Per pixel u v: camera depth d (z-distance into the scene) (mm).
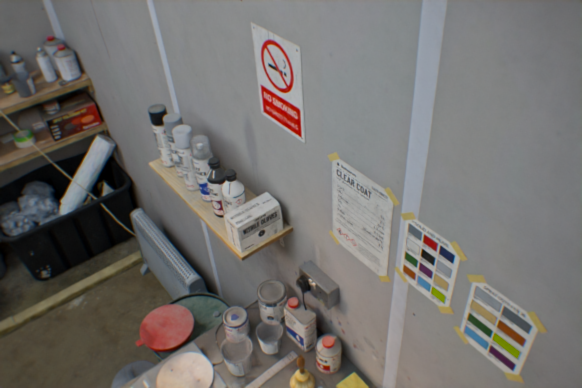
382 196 1195
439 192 1034
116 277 3299
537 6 706
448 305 1180
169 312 2203
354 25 1014
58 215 3191
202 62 1660
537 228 877
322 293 1601
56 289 3216
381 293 1404
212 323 2300
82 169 3148
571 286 875
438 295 1193
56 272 3273
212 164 1587
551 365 1000
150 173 2869
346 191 1311
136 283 3253
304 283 1636
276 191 1650
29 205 3097
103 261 3374
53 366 2840
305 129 1337
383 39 968
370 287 1438
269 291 1855
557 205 824
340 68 1109
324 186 1391
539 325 975
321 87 1197
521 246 924
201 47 1616
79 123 3102
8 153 3006
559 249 860
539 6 704
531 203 864
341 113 1180
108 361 2847
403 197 1134
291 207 1614
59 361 2862
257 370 1769
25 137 2879
